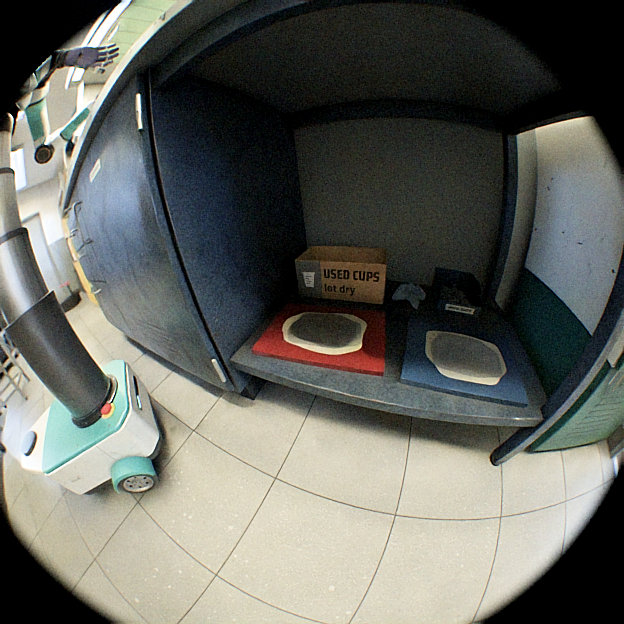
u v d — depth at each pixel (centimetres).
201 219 33.1
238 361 45.7
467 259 57.9
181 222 29.4
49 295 22.5
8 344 85.0
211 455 45.3
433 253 63.5
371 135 49.7
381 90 30.5
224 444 48.3
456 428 40.8
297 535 27.5
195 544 23.8
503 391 24.9
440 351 37.4
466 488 26.6
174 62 10.9
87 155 24.1
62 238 220.6
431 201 54.1
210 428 52.7
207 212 33.9
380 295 57.1
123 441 31.0
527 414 19.8
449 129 36.4
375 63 18.9
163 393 64.8
